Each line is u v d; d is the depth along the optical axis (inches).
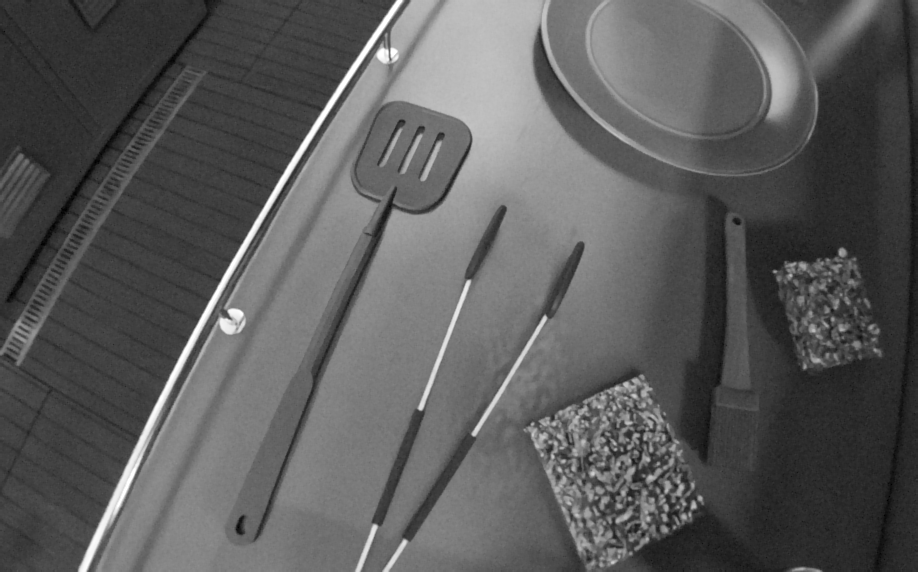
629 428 14.35
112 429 46.54
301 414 13.81
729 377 14.88
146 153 56.22
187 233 53.41
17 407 46.31
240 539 12.76
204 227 53.73
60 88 45.59
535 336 14.65
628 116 17.63
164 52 57.83
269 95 59.48
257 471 13.30
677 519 13.52
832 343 14.96
